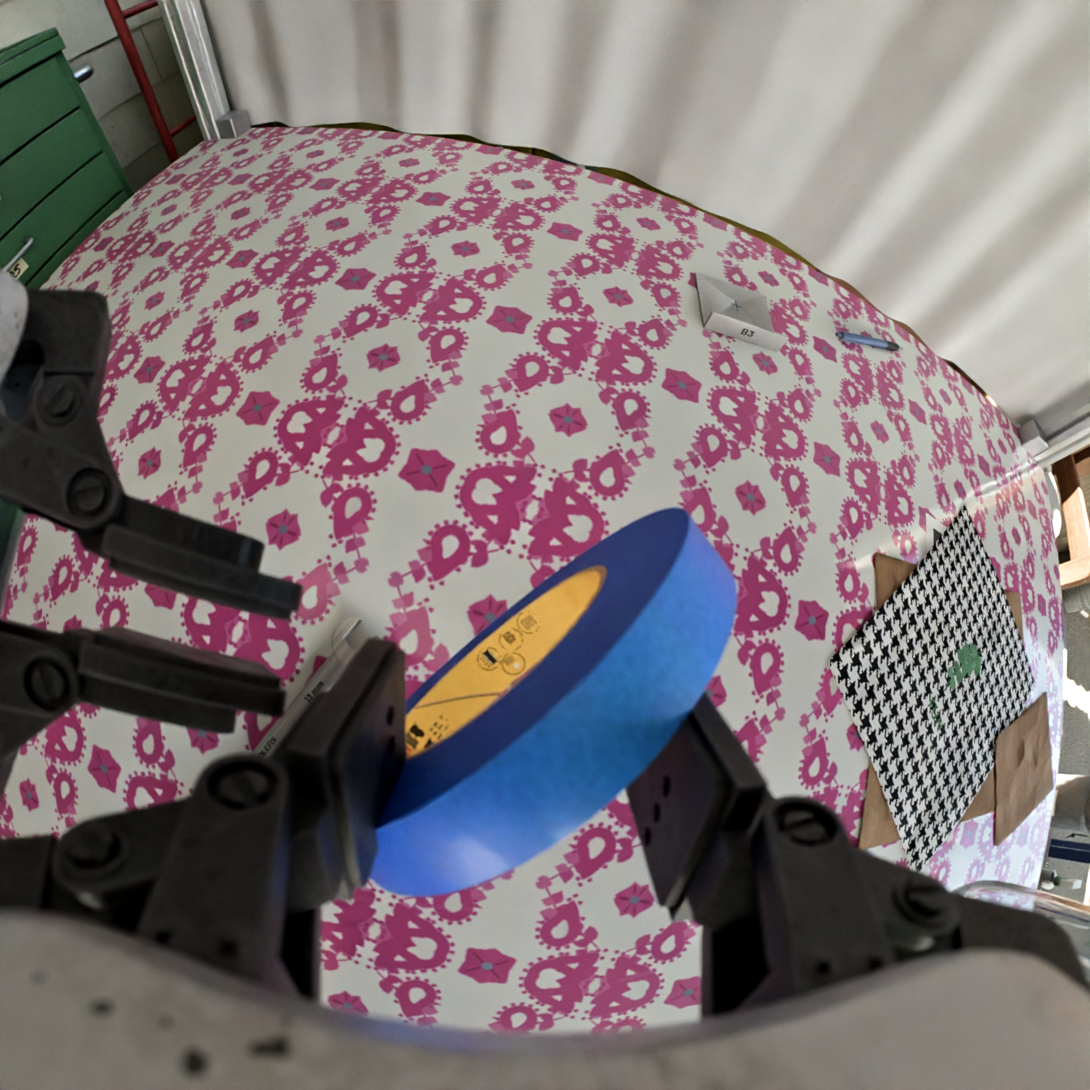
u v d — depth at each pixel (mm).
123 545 56
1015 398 440
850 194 352
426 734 139
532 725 64
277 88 380
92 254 326
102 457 59
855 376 399
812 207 396
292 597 77
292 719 232
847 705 287
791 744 274
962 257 334
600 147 428
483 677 162
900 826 258
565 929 219
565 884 230
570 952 213
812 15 195
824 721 283
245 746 227
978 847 259
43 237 357
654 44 290
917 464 379
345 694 63
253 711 68
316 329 322
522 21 287
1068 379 352
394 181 399
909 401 409
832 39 210
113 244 334
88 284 312
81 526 52
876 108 252
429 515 289
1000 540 377
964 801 270
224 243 346
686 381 353
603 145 425
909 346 449
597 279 377
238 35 294
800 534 326
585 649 77
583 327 355
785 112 303
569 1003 199
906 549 342
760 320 392
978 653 321
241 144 417
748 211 439
